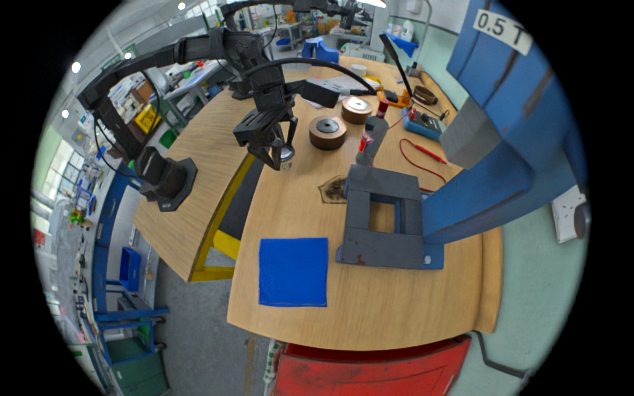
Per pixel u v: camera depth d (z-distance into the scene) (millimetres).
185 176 404
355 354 217
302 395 154
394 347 187
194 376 633
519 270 105
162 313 806
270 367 286
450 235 157
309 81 145
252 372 733
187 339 806
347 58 583
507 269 141
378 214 281
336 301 232
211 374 679
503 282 141
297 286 241
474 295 194
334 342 204
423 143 342
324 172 318
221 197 384
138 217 382
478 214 92
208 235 370
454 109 332
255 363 771
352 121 361
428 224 180
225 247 969
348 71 113
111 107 92
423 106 411
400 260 180
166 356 674
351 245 192
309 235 275
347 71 112
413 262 177
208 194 389
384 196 219
